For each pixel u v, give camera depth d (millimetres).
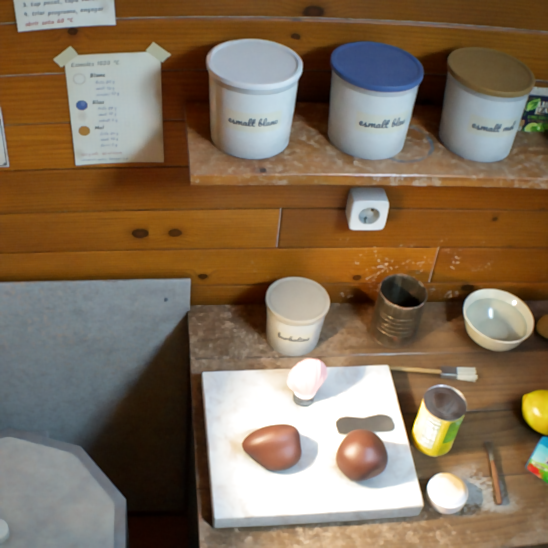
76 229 1550
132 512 2258
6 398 1873
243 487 1354
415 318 1538
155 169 1453
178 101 1353
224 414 1455
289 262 1608
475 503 1351
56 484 1613
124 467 2066
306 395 1436
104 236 1563
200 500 1381
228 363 1579
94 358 1776
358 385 1489
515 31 1236
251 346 1606
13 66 1304
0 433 1697
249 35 1264
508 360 1562
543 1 1192
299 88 1332
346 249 1583
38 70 1310
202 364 1579
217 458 1394
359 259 1601
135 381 1830
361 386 1487
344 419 1438
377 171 1217
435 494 1337
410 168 1222
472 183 1217
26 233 1557
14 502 1587
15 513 1570
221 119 1211
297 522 1336
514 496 1355
